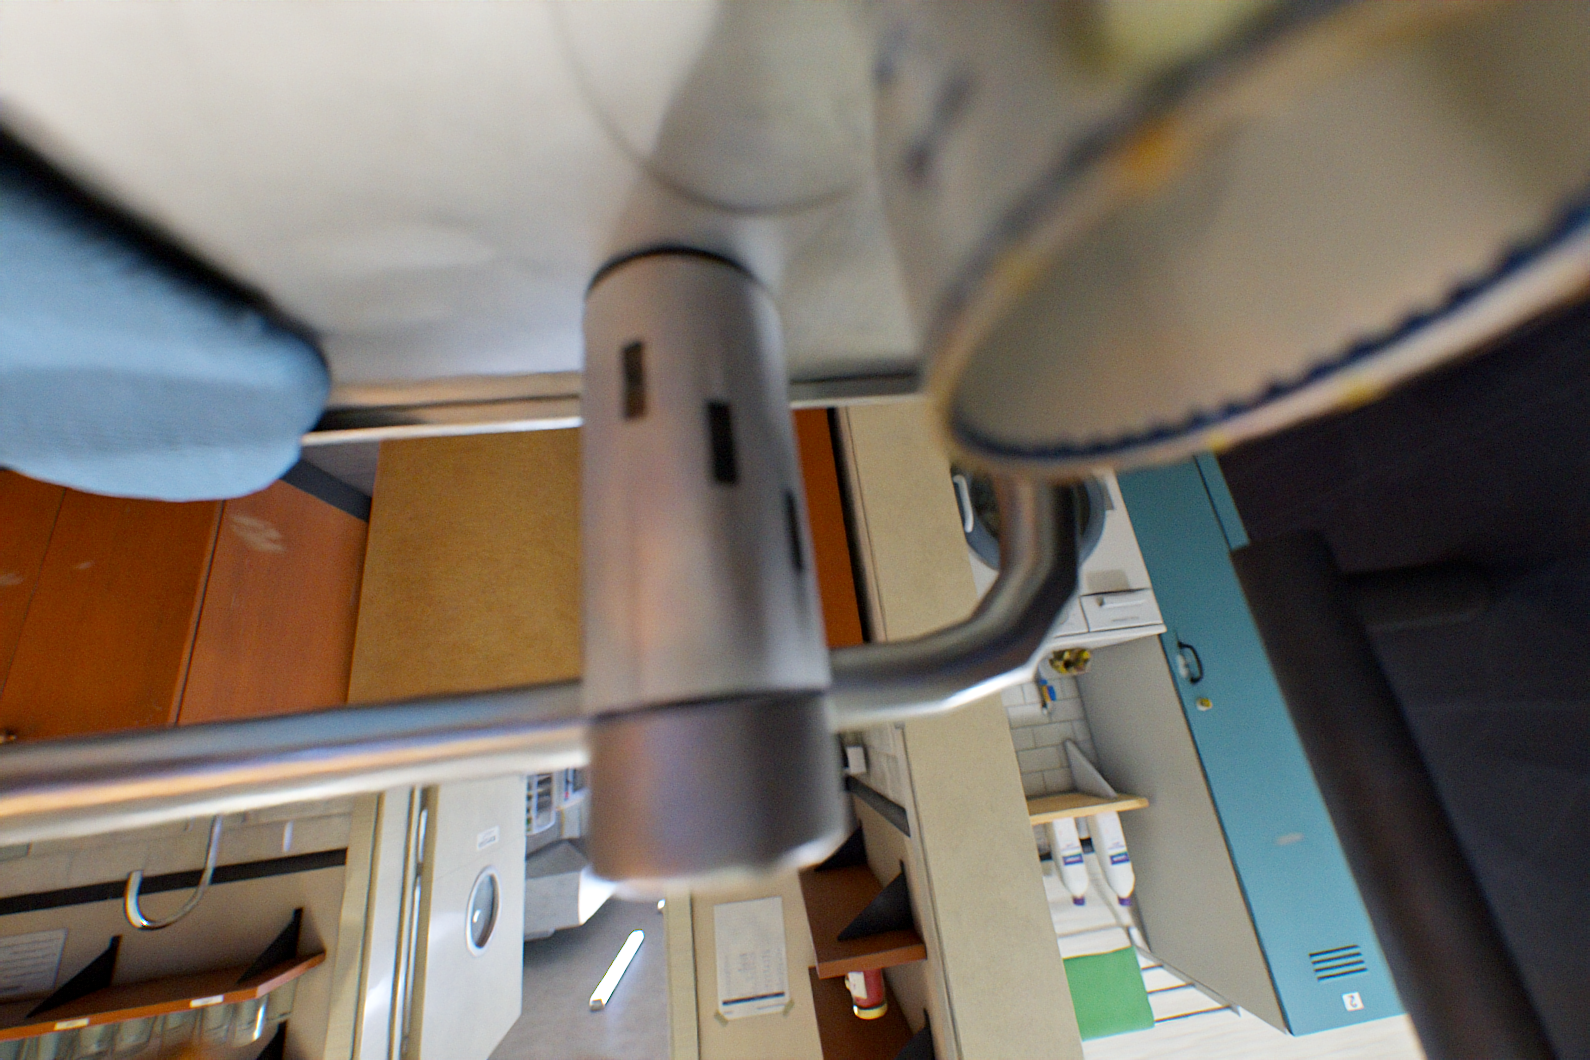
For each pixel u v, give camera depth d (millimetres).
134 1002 1338
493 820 2259
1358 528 178
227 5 72
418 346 135
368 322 126
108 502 1332
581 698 141
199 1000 1319
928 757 992
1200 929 1467
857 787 1601
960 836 954
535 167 97
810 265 126
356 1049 1480
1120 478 1652
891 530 1128
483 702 140
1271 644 149
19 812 125
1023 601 157
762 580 99
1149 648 1552
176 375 124
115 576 1279
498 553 1112
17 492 1325
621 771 88
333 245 106
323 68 80
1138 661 1602
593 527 105
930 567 1108
